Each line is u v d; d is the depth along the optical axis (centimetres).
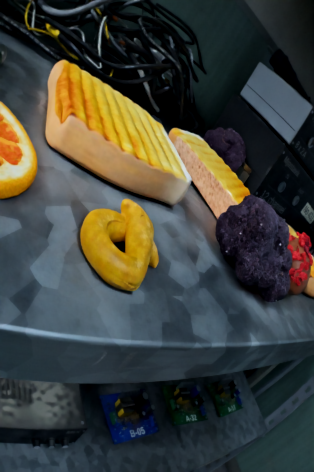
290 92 41.1
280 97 42.5
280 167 42.4
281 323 21.6
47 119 16.6
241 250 19.7
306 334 24.0
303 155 43.5
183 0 40.4
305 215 53.5
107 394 55.5
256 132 44.7
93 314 10.8
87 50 27.2
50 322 9.3
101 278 12.3
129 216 14.1
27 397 38.3
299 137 40.5
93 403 52.2
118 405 52.7
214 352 14.8
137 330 11.7
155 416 58.8
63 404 41.3
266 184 43.5
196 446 59.3
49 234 11.9
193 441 59.8
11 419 34.5
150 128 22.9
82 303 10.8
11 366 9.2
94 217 12.7
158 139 22.6
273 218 18.7
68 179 15.4
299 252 24.6
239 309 18.5
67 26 37.2
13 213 11.2
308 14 47.7
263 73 45.6
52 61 27.1
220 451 61.9
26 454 38.0
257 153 44.0
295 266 24.3
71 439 42.3
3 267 9.3
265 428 76.8
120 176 17.3
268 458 108.7
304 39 51.2
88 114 16.9
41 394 40.0
